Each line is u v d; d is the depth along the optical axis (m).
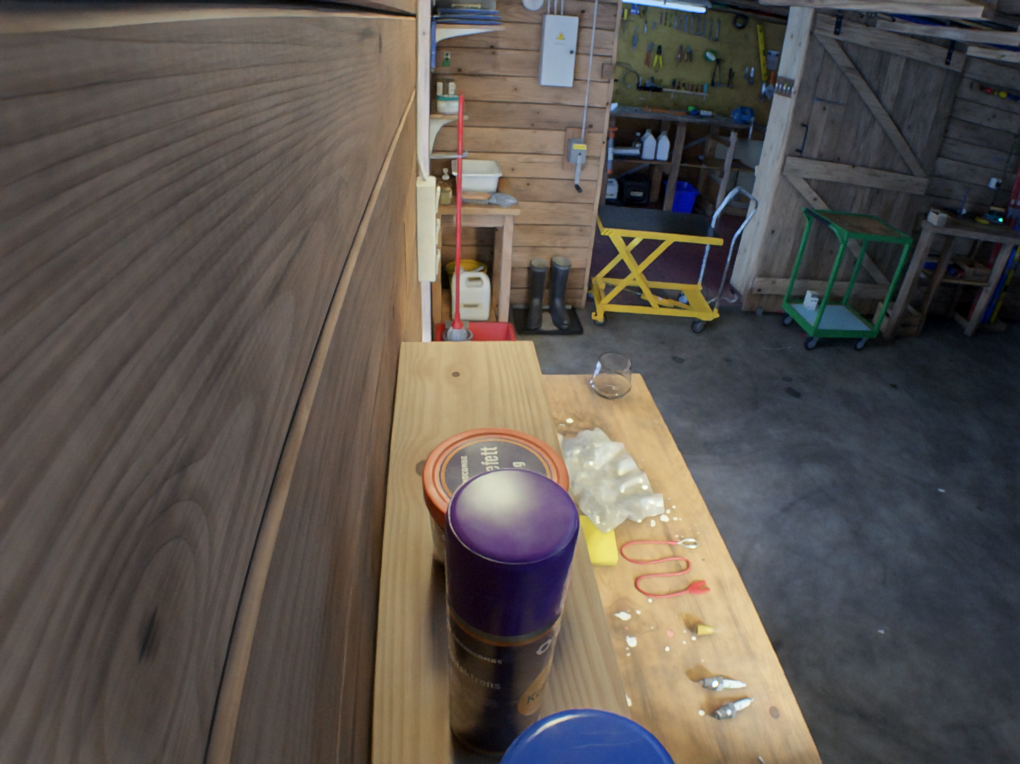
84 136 0.069
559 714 0.158
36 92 0.057
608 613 0.870
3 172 0.053
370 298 0.415
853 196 3.357
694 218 3.419
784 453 2.571
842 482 2.412
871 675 1.613
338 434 0.279
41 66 0.057
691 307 3.646
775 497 2.325
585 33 2.744
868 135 3.124
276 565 0.164
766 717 0.719
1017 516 2.214
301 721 0.174
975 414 2.917
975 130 3.158
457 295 2.703
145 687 0.082
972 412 2.933
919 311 3.657
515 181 3.174
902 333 3.676
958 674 1.582
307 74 0.204
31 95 0.056
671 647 0.820
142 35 0.081
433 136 2.485
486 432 0.445
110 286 0.080
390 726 0.328
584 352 3.230
